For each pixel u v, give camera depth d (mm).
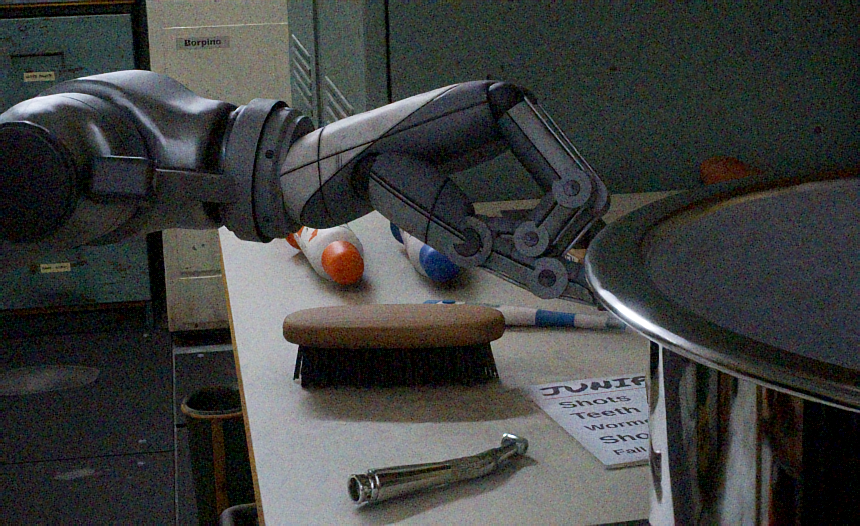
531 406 865
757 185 522
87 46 4121
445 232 696
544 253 697
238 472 2559
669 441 408
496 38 1402
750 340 354
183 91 763
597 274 416
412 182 694
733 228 511
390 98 1407
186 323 4159
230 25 4006
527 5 1400
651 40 1424
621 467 774
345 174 709
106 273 4260
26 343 4228
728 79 1443
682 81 1437
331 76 1693
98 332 4344
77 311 4334
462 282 1126
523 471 773
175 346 4194
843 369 332
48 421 3616
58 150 658
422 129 700
